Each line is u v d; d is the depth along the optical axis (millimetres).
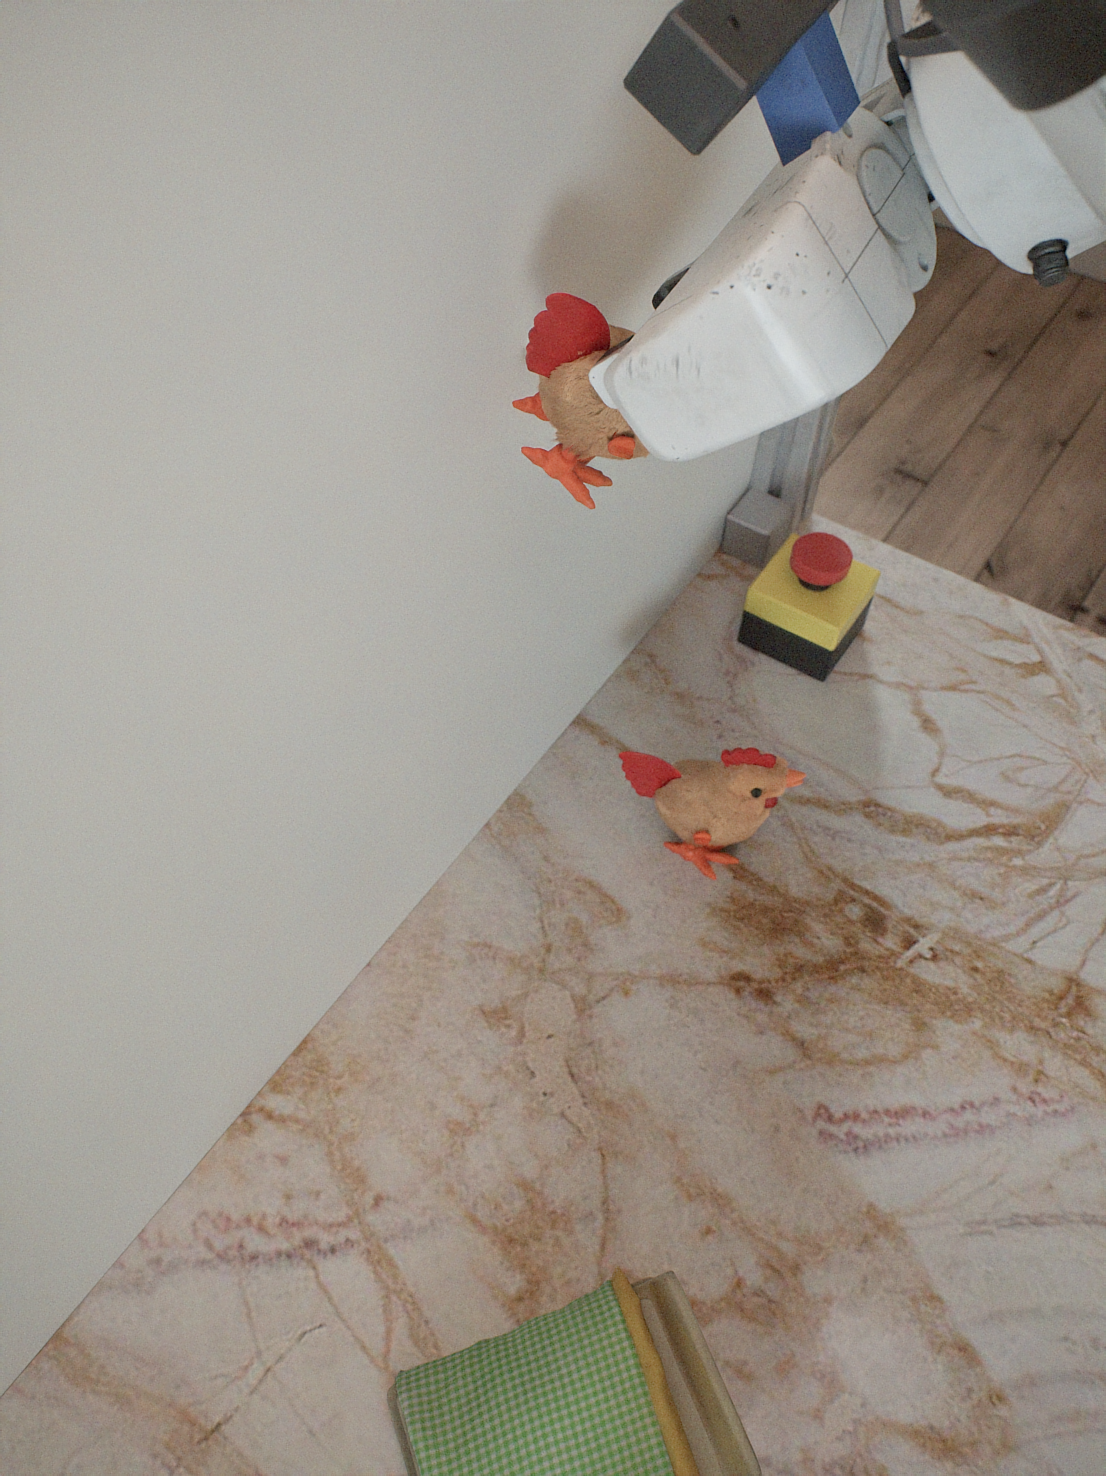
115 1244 626
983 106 355
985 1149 683
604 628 824
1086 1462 595
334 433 471
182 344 384
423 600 591
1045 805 823
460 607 628
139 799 471
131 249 351
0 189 310
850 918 767
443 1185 662
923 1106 696
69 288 340
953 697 877
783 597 856
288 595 493
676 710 863
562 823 803
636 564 820
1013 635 915
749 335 371
